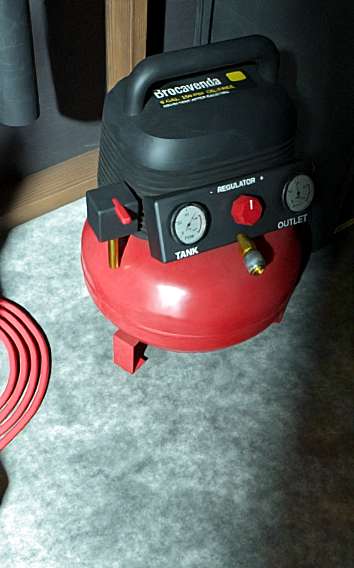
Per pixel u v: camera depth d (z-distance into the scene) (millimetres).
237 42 731
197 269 847
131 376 1033
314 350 1078
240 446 965
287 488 928
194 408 1002
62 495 909
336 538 886
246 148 755
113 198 758
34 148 1219
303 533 889
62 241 1208
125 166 769
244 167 776
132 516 894
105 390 1015
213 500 913
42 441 958
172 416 992
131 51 1094
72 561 854
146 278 854
